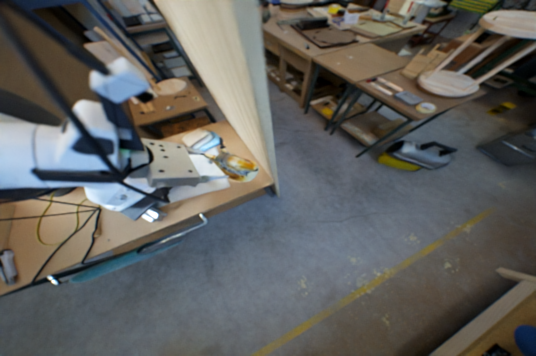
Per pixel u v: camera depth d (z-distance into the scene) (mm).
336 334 882
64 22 1029
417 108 835
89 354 865
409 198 1278
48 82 69
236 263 1072
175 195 538
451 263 1042
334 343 864
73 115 77
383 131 1268
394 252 1083
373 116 1491
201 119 1079
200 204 520
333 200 1286
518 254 1059
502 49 1543
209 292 994
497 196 1269
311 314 928
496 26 590
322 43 1231
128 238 470
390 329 887
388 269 1033
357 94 1061
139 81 103
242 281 1019
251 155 619
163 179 177
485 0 1845
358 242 1120
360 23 1436
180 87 1139
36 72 66
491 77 1784
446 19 2294
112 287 1020
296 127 1726
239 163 230
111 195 422
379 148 1549
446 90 847
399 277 1009
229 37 95
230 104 282
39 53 657
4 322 943
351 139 1617
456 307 928
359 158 1493
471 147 1527
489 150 1447
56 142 117
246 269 1053
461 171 1394
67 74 729
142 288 1013
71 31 1035
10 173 105
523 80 1775
